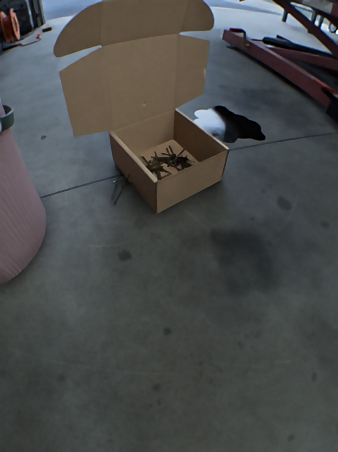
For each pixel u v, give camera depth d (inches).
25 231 18.22
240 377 15.62
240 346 16.90
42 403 13.75
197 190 24.67
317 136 32.89
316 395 14.50
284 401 14.47
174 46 20.37
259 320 18.01
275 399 14.60
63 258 20.32
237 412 14.20
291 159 29.06
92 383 15.01
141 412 14.12
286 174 27.38
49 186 24.89
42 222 20.90
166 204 23.09
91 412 13.85
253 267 20.57
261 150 29.61
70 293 18.64
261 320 18.01
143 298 18.76
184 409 14.35
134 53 18.85
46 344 16.24
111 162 27.14
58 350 16.09
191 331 17.48
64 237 21.48
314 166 28.69
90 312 17.91
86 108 20.11
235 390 15.10
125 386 15.08
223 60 48.09
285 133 32.37
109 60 18.10
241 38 49.19
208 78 41.31
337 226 23.45
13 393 13.80
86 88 18.74
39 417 13.13
